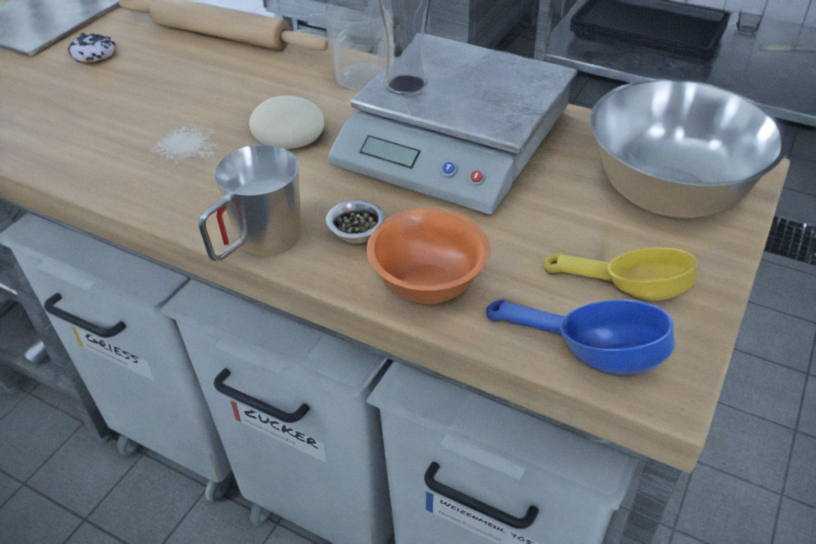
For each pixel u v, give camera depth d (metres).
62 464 1.896
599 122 1.145
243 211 1.027
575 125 1.307
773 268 2.337
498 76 1.268
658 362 0.864
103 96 1.405
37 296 1.532
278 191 1.013
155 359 1.450
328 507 1.511
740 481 1.826
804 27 3.008
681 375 0.924
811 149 2.770
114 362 1.559
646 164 1.216
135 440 1.813
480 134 1.150
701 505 1.783
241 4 3.700
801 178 2.650
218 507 1.805
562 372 0.931
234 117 1.346
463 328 0.985
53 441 1.945
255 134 1.267
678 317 0.991
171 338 1.384
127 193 1.198
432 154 1.166
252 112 1.356
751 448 1.889
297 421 1.329
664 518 1.762
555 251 1.084
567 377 0.925
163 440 1.719
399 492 1.317
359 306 1.016
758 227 1.112
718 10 2.948
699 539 1.724
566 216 1.138
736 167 1.160
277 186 1.107
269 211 1.029
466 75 1.272
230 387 1.288
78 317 1.410
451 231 1.054
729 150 1.177
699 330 0.974
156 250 1.156
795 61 2.823
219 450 1.676
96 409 1.856
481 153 1.152
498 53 1.322
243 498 1.821
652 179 1.031
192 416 1.552
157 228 1.137
